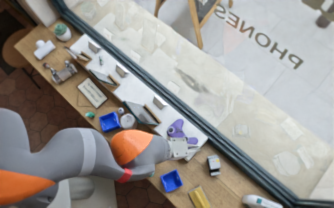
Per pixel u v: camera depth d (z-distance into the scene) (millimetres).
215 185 1116
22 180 516
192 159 1159
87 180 1659
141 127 1222
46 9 1370
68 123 1931
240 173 1128
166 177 1135
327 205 762
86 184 1603
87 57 1270
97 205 1709
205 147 1175
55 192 1131
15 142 527
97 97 1279
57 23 1457
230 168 1137
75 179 1465
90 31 1326
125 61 1253
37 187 545
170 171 1146
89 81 1311
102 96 1279
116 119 1190
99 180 1765
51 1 1330
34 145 1885
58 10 1381
